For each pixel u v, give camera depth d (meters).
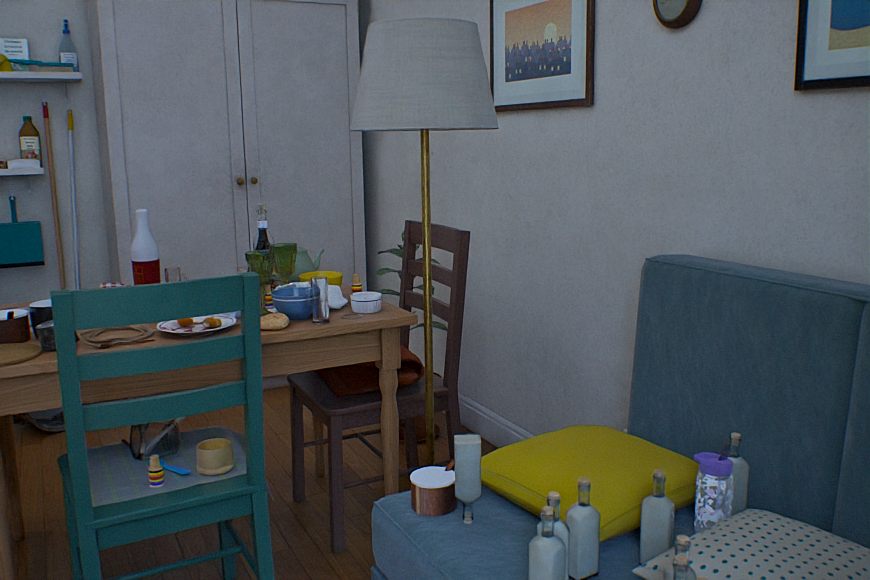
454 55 1.739
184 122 3.538
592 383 2.579
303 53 3.737
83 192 3.923
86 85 3.851
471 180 3.158
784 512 1.628
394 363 2.184
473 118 1.758
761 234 1.911
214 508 1.751
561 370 2.729
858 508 1.476
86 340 1.922
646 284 1.983
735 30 1.917
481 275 3.163
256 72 3.650
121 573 2.249
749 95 1.900
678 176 2.141
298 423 2.646
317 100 3.805
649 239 2.269
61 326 1.486
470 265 3.236
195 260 3.659
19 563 2.304
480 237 3.139
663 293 1.930
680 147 2.123
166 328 1.970
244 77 3.620
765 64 1.849
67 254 3.935
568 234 2.616
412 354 2.508
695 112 2.062
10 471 2.388
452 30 1.740
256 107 3.676
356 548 2.381
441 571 1.458
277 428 3.398
